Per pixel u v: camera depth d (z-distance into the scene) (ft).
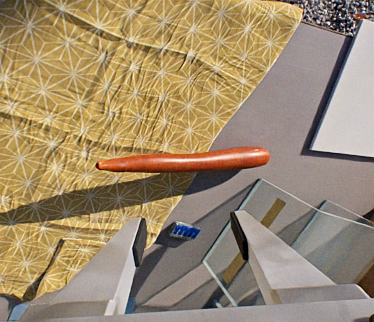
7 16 0.807
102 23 0.872
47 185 0.984
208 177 1.151
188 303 1.353
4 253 1.037
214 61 0.998
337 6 3.306
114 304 0.297
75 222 1.067
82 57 0.889
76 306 0.293
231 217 0.502
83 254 1.110
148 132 1.023
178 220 1.183
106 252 0.404
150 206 1.124
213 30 0.962
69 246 1.085
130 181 1.068
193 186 1.148
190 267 1.283
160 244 1.200
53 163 0.972
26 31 0.830
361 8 3.397
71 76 0.899
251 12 0.961
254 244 0.398
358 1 3.347
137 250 0.418
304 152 1.231
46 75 0.881
